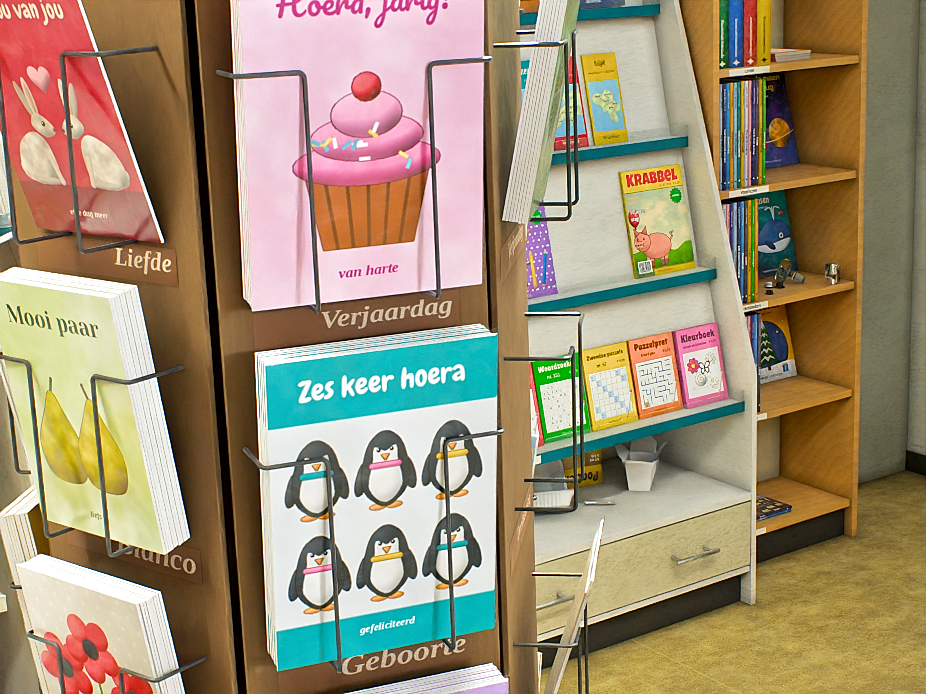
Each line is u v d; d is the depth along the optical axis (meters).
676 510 4.394
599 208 4.351
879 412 5.530
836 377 5.005
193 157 1.015
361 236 1.026
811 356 5.077
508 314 1.172
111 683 1.120
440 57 1.008
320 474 1.039
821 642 4.339
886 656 4.242
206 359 1.046
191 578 1.102
